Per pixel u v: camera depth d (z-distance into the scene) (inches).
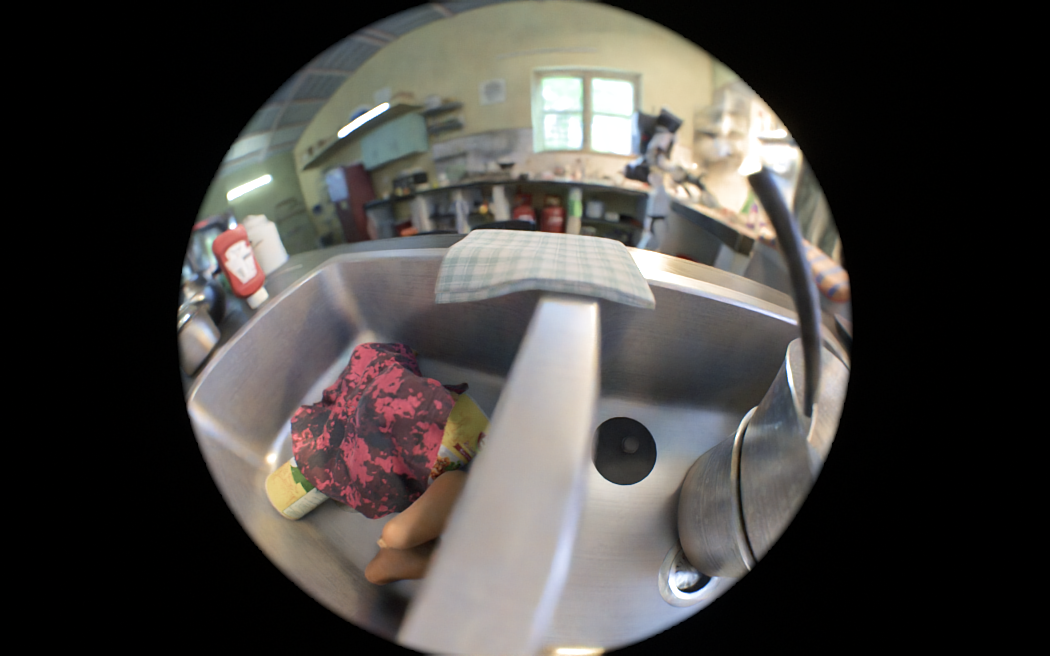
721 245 58.51
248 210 78.87
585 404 3.80
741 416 8.94
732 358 7.75
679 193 54.51
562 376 4.34
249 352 6.99
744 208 38.99
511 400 3.98
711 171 55.42
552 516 2.36
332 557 3.99
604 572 4.94
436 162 97.29
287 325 9.82
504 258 8.38
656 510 6.71
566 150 83.38
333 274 12.61
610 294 6.33
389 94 63.82
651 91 45.36
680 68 30.10
